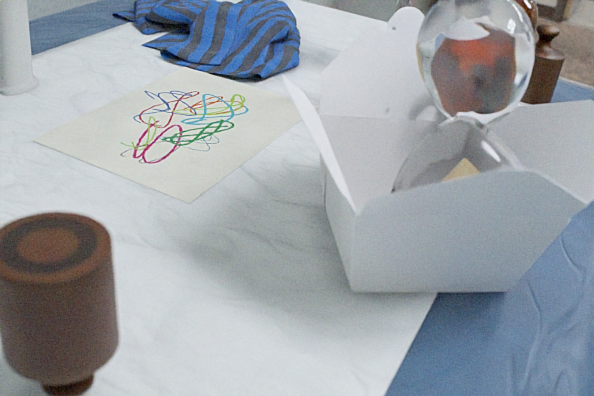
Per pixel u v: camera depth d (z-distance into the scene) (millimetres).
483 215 344
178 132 529
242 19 715
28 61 559
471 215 343
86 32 712
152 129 528
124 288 361
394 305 377
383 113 442
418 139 451
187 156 497
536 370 344
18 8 528
